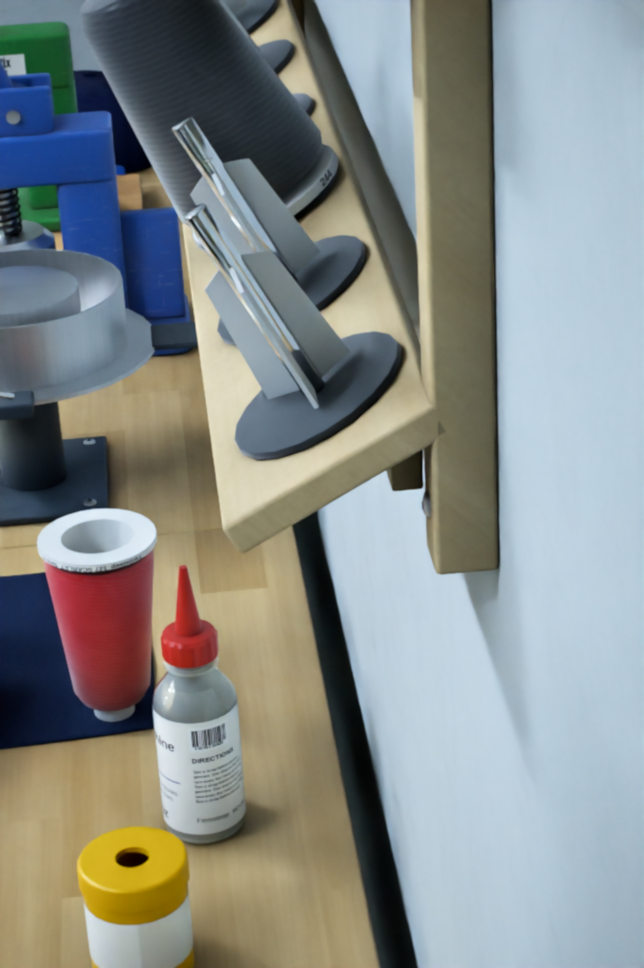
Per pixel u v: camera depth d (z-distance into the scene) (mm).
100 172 1633
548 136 515
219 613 1309
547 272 532
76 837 1107
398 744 1031
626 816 495
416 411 630
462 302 614
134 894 963
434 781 889
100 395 1613
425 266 610
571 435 520
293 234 751
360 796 1304
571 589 538
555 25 495
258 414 681
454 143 593
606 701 506
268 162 799
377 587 1068
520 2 536
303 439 648
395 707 1030
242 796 1099
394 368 656
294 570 1353
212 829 1090
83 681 1180
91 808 1130
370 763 1207
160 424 1561
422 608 876
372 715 1165
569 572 539
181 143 727
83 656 1169
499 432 632
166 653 1058
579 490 516
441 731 848
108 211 1650
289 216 749
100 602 1146
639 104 419
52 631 1297
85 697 1187
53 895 1064
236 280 644
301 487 635
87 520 1177
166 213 1675
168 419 1568
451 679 801
